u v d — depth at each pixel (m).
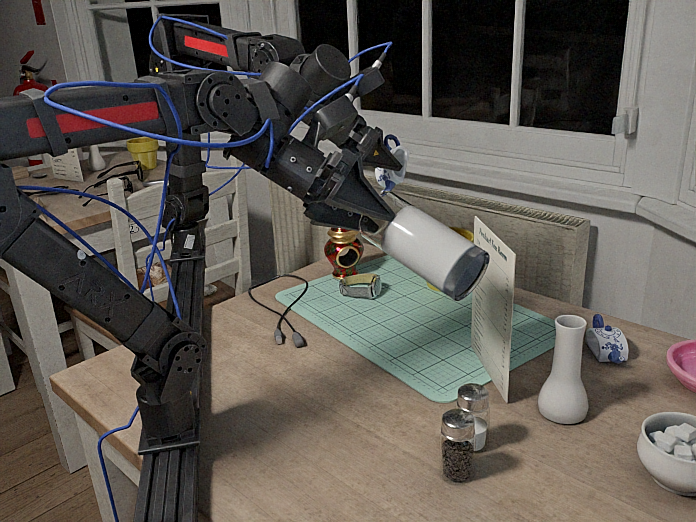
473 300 0.921
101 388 0.911
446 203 1.758
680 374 0.823
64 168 2.049
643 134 1.425
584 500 0.664
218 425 0.816
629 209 1.444
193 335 0.709
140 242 2.495
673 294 1.447
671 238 1.431
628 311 1.597
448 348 0.957
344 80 0.900
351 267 1.204
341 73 0.899
